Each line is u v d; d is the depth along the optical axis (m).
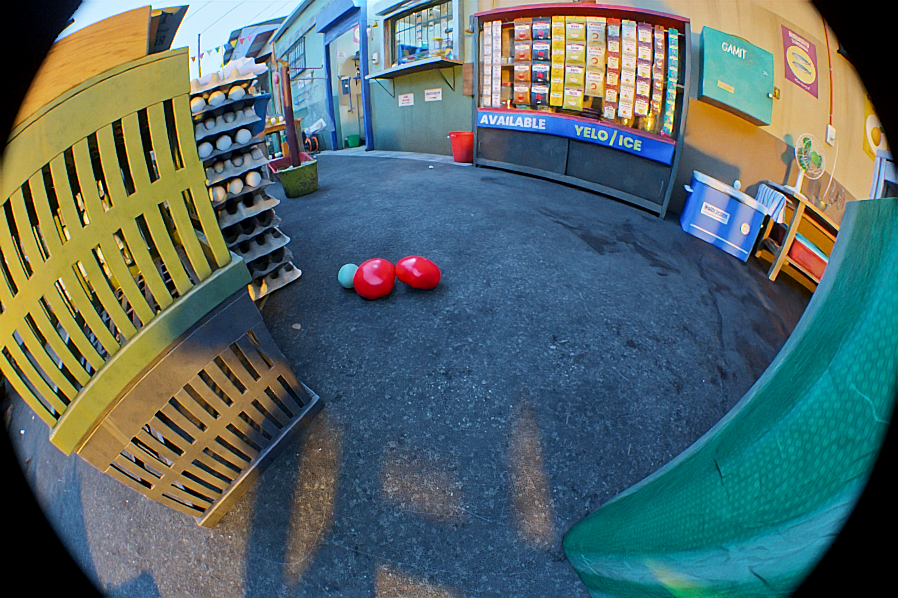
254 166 0.461
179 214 0.146
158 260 0.300
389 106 2.498
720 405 0.310
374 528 0.235
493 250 0.797
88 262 0.068
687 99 0.722
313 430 0.345
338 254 0.793
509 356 0.473
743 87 0.465
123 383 0.101
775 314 0.482
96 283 0.078
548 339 0.503
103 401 0.075
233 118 0.379
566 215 1.067
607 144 1.168
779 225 0.659
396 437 0.349
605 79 1.161
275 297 0.618
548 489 0.274
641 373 0.413
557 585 0.158
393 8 1.607
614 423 0.342
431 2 1.474
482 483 0.291
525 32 1.076
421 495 0.278
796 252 0.514
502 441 0.342
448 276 0.685
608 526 0.136
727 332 0.462
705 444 0.111
